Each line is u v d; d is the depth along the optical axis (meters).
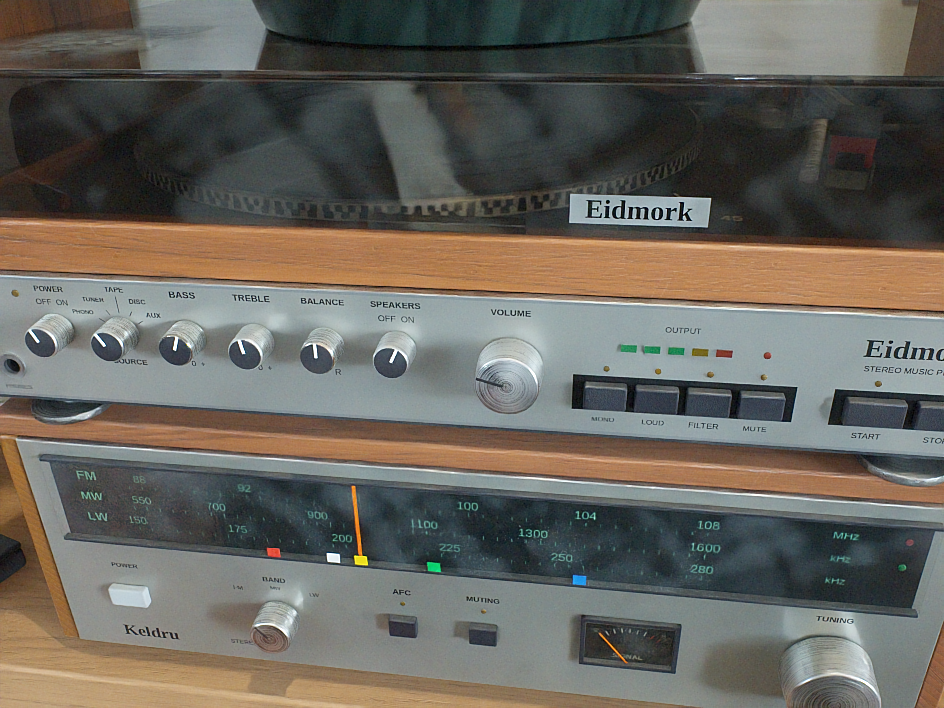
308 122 0.443
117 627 0.454
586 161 0.367
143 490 0.405
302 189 0.339
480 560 0.394
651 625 0.393
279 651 0.420
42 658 0.470
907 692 0.393
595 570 0.386
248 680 0.454
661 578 0.383
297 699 0.443
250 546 0.411
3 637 0.484
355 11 0.342
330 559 0.402
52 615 0.499
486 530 0.385
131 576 0.434
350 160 0.375
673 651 0.399
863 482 0.347
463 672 0.431
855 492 0.349
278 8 0.369
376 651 0.433
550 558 0.387
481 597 0.405
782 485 0.353
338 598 0.419
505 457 0.367
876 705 0.370
